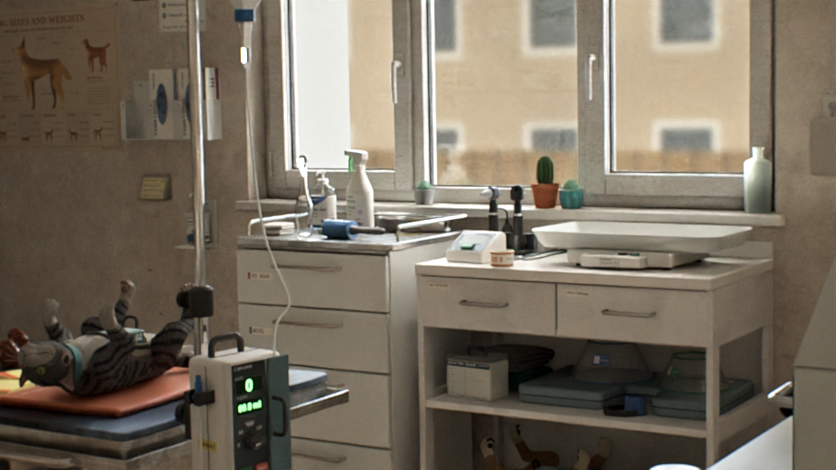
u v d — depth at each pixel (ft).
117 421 8.280
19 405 8.723
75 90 17.169
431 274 12.949
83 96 17.110
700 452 13.398
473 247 13.014
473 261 12.948
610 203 14.041
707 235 12.882
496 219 13.720
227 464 7.599
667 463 13.580
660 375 13.251
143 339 9.106
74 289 17.471
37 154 17.597
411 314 13.397
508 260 12.652
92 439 8.111
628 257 12.142
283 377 7.796
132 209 16.869
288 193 16.057
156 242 16.720
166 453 8.141
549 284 12.376
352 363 13.291
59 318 17.646
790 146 12.753
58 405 8.570
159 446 8.231
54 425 8.248
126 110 16.576
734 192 13.306
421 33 14.984
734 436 13.212
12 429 8.443
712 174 13.491
